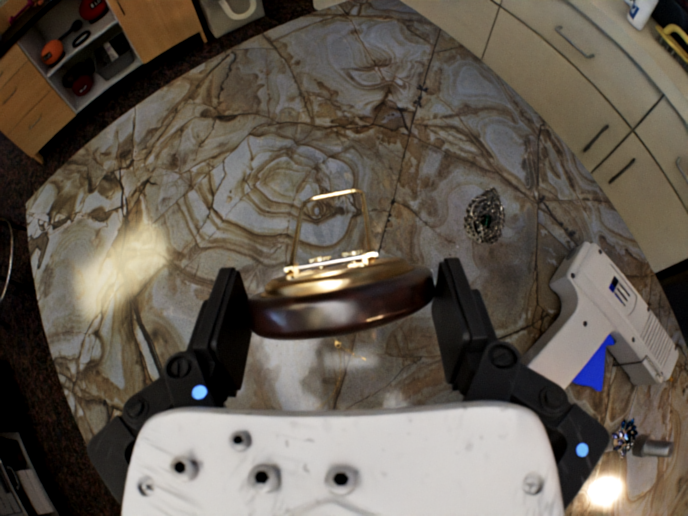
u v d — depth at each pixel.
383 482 0.056
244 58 0.429
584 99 0.608
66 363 0.308
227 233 0.349
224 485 0.056
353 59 0.419
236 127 0.390
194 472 0.056
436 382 0.300
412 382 0.301
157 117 0.405
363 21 0.447
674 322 0.297
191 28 1.389
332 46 0.429
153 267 0.341
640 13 0.345
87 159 0.393
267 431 0.066
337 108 0.393
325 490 0.056
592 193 0.353
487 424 0.064
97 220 0.362
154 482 0.057
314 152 0.374
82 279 0.339
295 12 1.583
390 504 0.053
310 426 0.067
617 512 0.227
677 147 0.422
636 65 0.415
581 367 0.254
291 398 0.300
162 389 0.095
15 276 1.180
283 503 0.053
